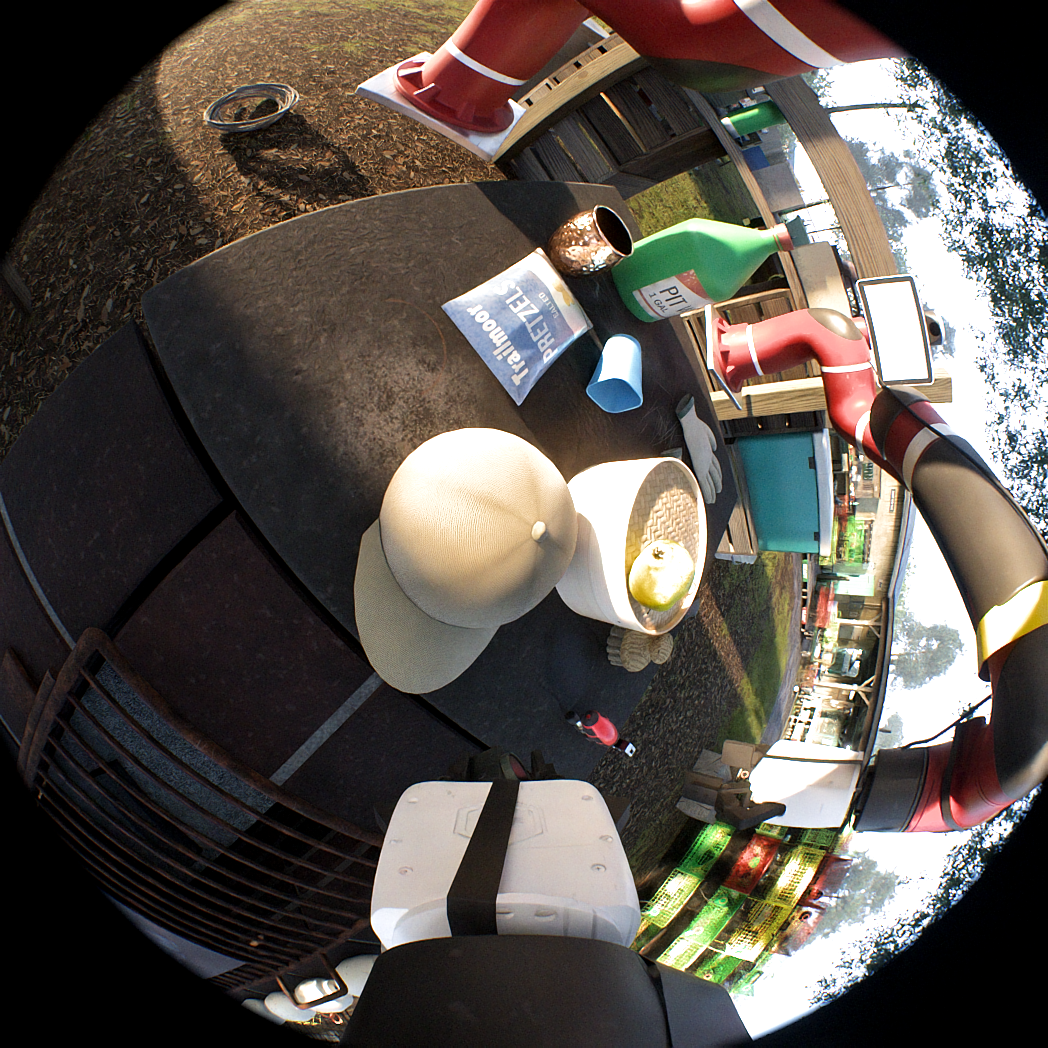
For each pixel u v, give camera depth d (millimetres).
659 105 572
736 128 545
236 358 201
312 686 244
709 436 693
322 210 227
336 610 260
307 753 231
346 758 251
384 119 643
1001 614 71
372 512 283
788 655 4961
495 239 360
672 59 121
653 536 377
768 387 993
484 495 250
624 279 490
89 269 204
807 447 1090
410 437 306
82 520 114
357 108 571
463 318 320
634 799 1571
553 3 99
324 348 250
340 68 459
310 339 241
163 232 334
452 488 247
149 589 233
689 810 1959
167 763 260
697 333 1083
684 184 2292
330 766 240
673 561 306
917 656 12466
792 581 4389
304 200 566
